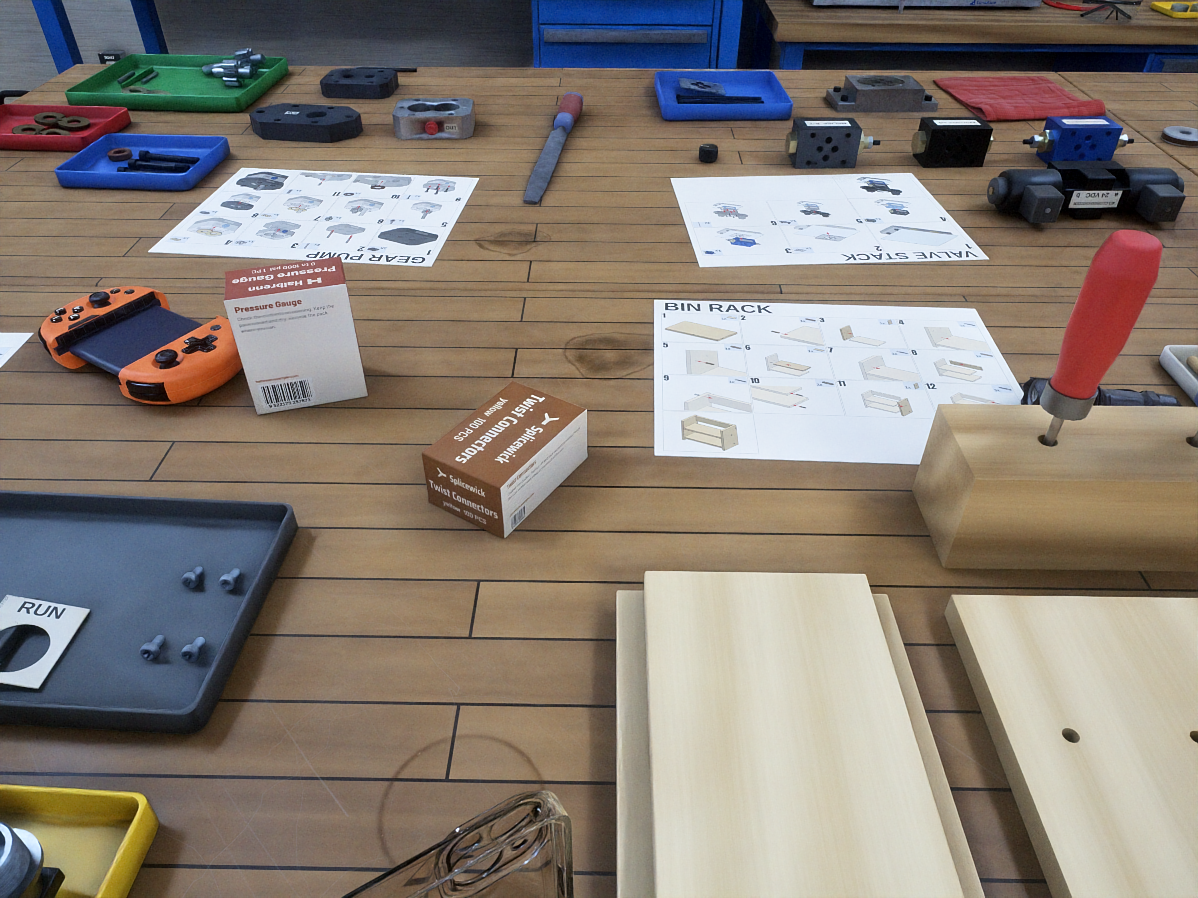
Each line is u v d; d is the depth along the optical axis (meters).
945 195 0.950
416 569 0.514
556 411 0.567
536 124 1.126
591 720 0.435
